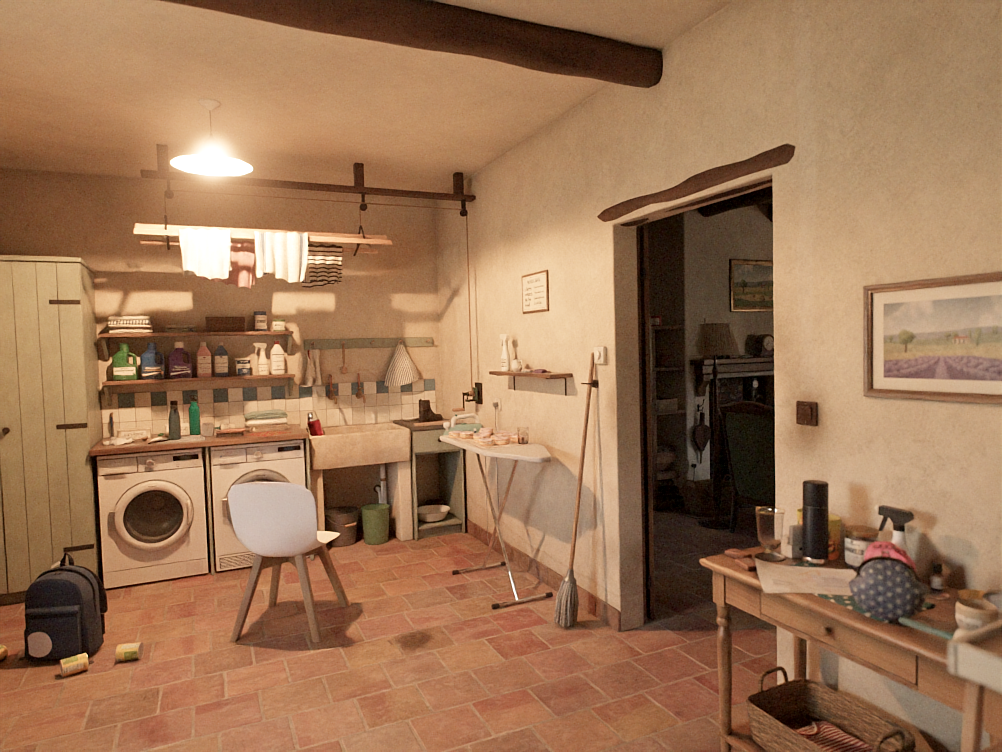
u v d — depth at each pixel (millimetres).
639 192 2989
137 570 4133
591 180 3343
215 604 3800
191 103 3261
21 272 3816
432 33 2369
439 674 2905
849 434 2071
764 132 2324
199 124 3559
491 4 2401
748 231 5984
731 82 2455
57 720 2620
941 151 1780
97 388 4404
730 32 2448
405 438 4876
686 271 5695
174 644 3284
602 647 3120
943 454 1810
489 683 2815
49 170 4342
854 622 1590
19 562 3853
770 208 6050
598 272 3322
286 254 4012
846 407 2076
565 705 2626
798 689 2141
